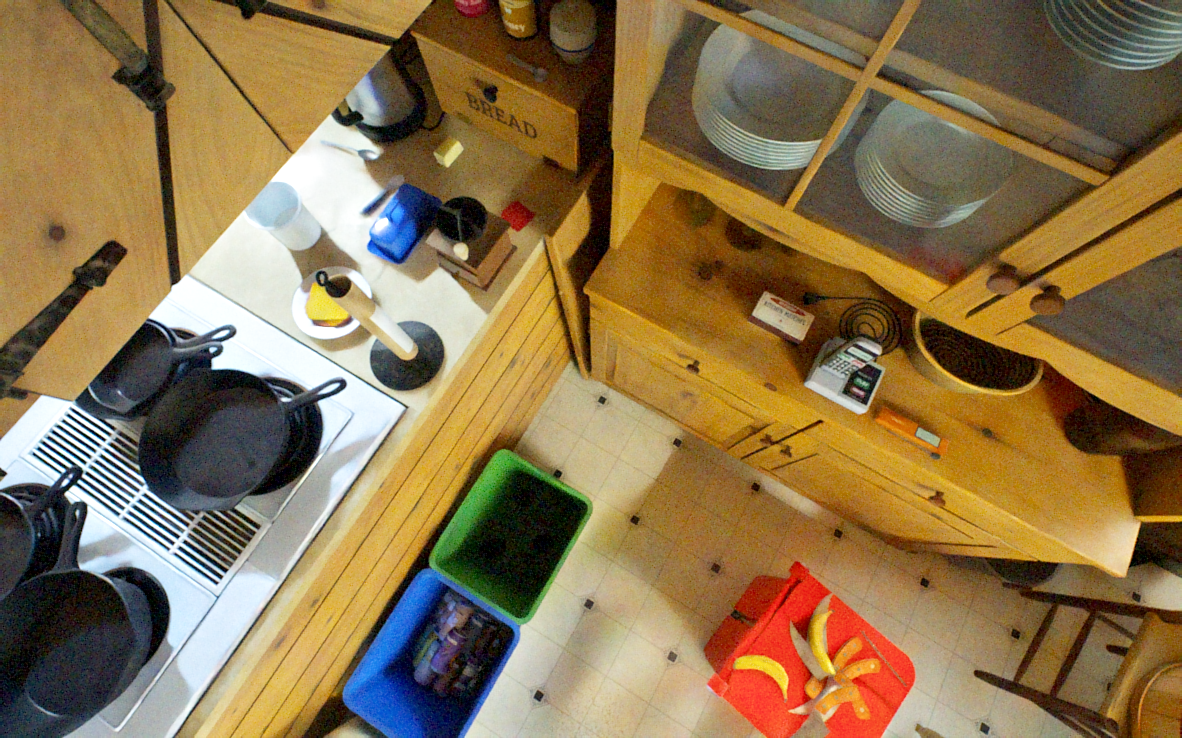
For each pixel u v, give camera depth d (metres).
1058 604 1.599
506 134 1.118
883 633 1.710
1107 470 1.019
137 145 0.373
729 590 1.746
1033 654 1.557
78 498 0.929
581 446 1.881
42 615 0.846
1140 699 1.233
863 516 1.581
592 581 1.753
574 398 1.931
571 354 1.935
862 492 1.392
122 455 0.945
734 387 1.218
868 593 1.744
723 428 1.552
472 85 1.032
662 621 1.719
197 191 0.427
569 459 1.868
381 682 1.487
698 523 1.807
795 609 1.330
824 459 1.324
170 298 1.031
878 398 1.059
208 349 0.995
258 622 0.880
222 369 0.916
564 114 0.961
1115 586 1.752
